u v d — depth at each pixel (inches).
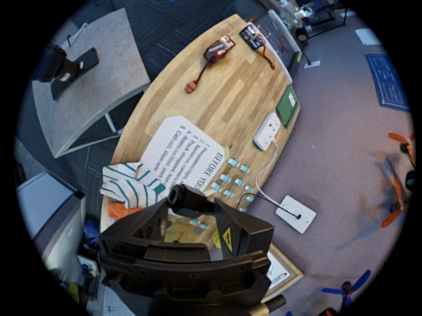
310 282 3.62
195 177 9.81
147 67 26.55
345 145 7.34
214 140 9.55
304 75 16.20
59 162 16.89
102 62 5.06
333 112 9.55
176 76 6.60
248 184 13.34
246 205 14.74
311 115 12.84
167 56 27.87
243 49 7.75
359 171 5.14
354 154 6.09
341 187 6.52
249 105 10.00
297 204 9.78
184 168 9.11
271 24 9.96
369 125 4.51
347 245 3.23
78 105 5.22
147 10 14.28
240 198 13.55
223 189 11.73
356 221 3.66
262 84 9.92
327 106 10.57
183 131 8.18
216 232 13.34
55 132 3.99
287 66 14.34
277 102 11.62
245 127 10.55
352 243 2.91
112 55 5.32
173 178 8.93
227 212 3.17
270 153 13.53
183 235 11.46
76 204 19.30
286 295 4.13
